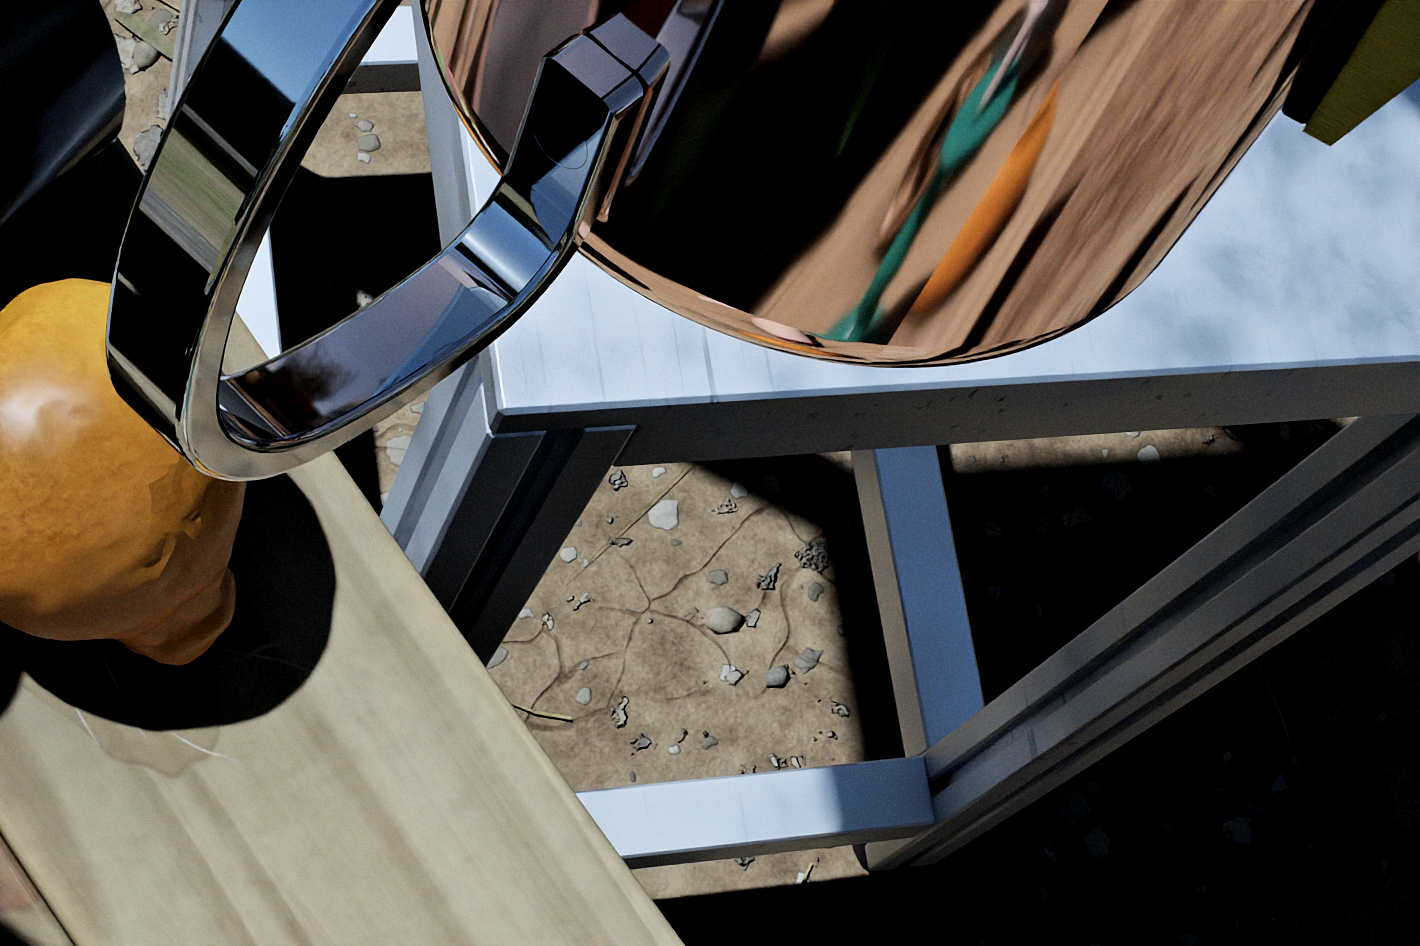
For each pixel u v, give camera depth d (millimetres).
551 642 1473
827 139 210
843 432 724
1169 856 1522
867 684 1512
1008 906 1487
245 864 527
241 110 163
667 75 211
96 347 483
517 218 227
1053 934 1488
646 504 1515
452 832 541
